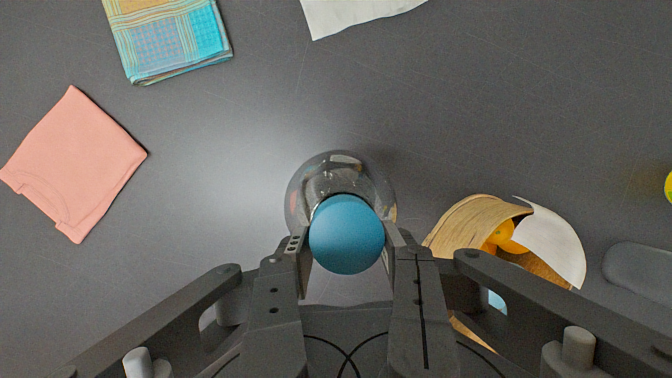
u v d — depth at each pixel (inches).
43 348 19.09
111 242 18.37
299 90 17.42
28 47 17.24
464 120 17.55
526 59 17.19
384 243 5.06
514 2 16.88
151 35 16.66
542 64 17.22
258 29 17.09
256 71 17.32
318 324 2.70
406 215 18.13
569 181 17.88
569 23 16.98
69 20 17.08
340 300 18.68
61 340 19.03
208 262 18.47
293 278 3.15
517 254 16.75
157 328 2.79
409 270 3.10
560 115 17.50
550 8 16.91
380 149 17.74
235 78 17.37
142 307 18.78
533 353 2.78
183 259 18.46
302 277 4.53
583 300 2.64
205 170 17.91
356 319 2.72
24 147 17.23
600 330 2.26
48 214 18.12
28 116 17.63
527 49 17.14
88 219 18.00
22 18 17.08
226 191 18.03
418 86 17.37
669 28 16.99
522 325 2.86
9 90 17.48
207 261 18.47
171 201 18.10
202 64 17.02
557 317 2.50
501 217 13.18
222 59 16.99
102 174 17.54
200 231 18.28
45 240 18.38
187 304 3.17
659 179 17.85
